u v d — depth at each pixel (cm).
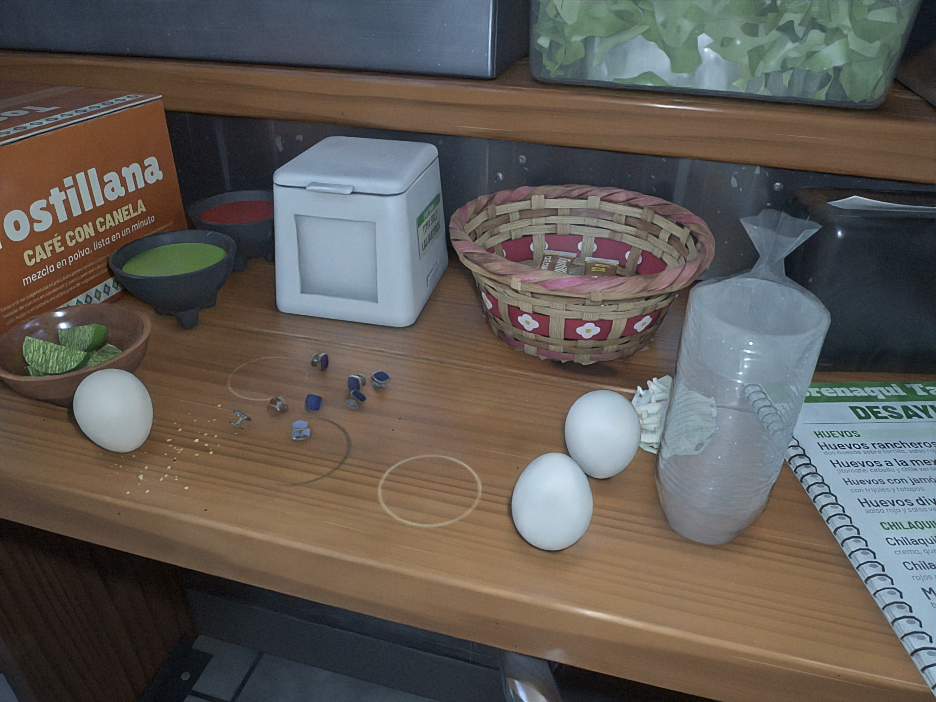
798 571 35.1
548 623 33.9
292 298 56.1
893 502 38.6
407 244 52.8
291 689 111.4
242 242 60.2
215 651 116.9
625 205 59.9
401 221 51.7
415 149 57.6
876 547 35.7
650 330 51.8
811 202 49.8
